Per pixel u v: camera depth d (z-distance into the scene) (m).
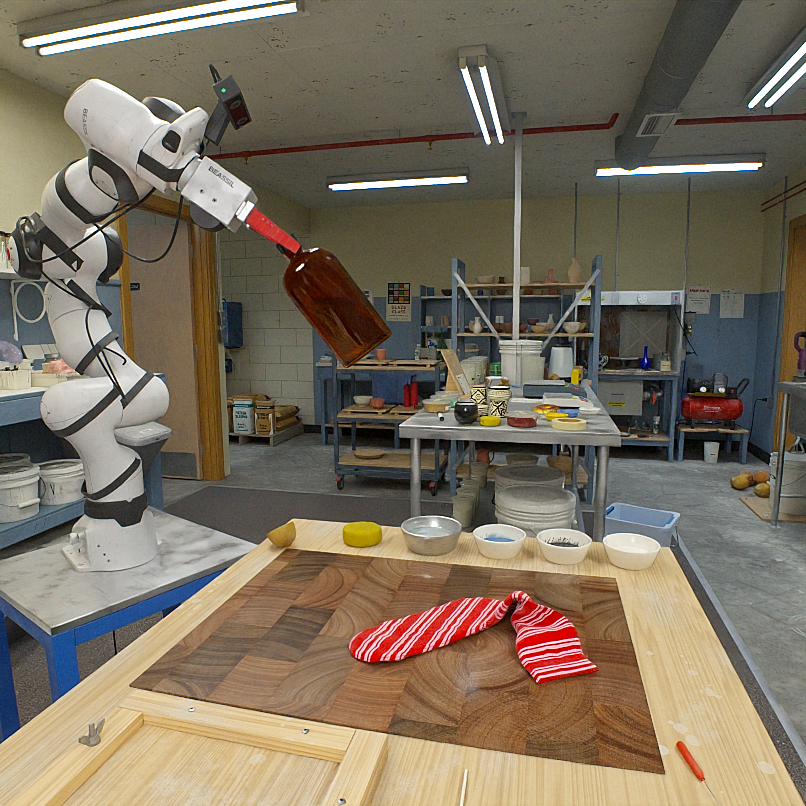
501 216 5.891
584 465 4.003
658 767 0.508
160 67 2.736
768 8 2.181
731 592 2.681
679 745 0.531
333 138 3.893
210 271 4.474
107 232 1.193
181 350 4.552
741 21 2.291
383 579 0.905
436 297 5.894
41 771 0.505
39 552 1.247
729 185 5.161
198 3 2.094
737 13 2.230
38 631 0.974
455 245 6.041
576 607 0.809
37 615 0.972
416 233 6.119
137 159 0.789
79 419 1.084
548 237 5.812
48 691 1.959
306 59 2.692
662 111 2.719
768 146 3.972
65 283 1.171
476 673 0.657
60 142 3.043
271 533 1.020
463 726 0.569
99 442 1.120
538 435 1.952
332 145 3.820
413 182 4.778
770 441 5.080
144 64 2.697
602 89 3.044
